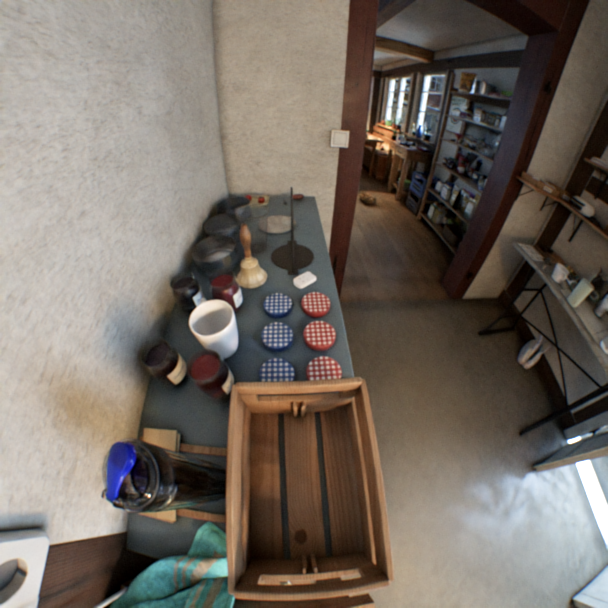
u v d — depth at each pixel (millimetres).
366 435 260
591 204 696
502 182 1011
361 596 166
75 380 204
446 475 879
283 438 348
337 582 130
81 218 217
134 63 210
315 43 540
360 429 288
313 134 858
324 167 981
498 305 1730
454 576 481
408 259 2102
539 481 706
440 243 2363
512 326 1512
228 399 390
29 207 127
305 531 237
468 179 1760
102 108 191
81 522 128
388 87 3307
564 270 791
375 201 3019
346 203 1127
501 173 998
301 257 668
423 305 1701
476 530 627
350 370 438
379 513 186
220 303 420
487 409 1108
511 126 784
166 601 115
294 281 585
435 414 1128
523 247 1027
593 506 458
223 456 319
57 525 97
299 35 511
